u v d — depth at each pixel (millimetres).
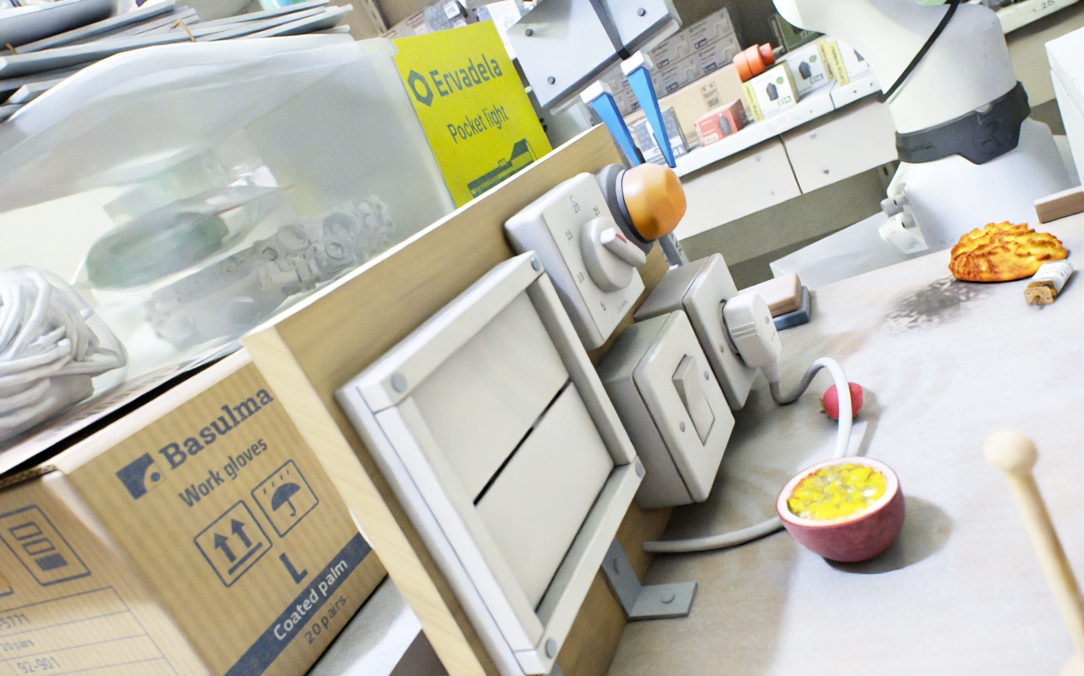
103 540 367
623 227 497
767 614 365
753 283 1967
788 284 673
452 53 830
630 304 449
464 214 380
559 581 336
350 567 465
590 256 411
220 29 576
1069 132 556
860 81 1341
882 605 341
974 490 381
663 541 436
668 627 387
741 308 507
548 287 381
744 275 1966
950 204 875
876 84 1334
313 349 281
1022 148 847
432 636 313
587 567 345
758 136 1438
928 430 440
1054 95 1274
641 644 385
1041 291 508
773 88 1430
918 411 461
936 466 409
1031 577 323
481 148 824
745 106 1592
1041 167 858
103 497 367
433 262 350
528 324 373
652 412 413
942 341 524
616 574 403
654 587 415
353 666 413
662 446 420
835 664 324
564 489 361
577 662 361
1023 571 327
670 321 459
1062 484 362
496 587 295
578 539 361
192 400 412
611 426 399
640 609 404
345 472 289
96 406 421
